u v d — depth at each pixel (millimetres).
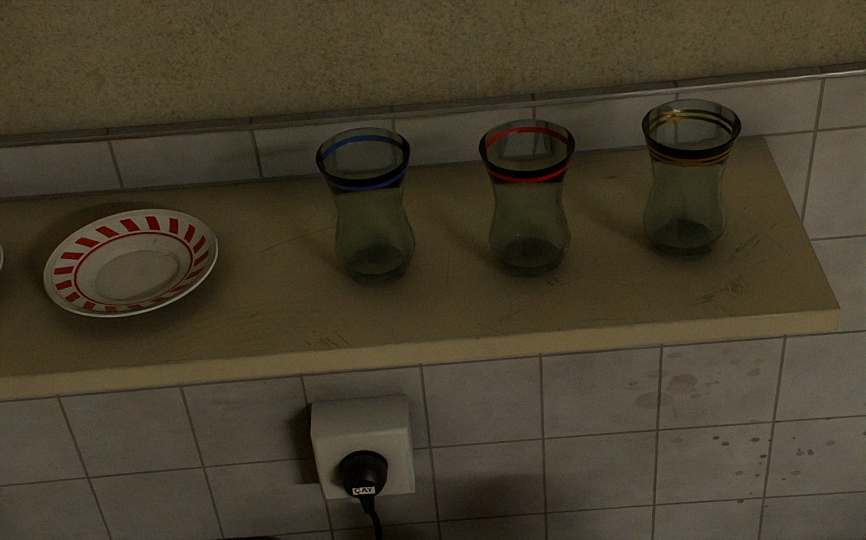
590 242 827
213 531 1159
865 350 1045
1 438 1069
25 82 866
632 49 867
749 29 862
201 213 885
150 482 1113
